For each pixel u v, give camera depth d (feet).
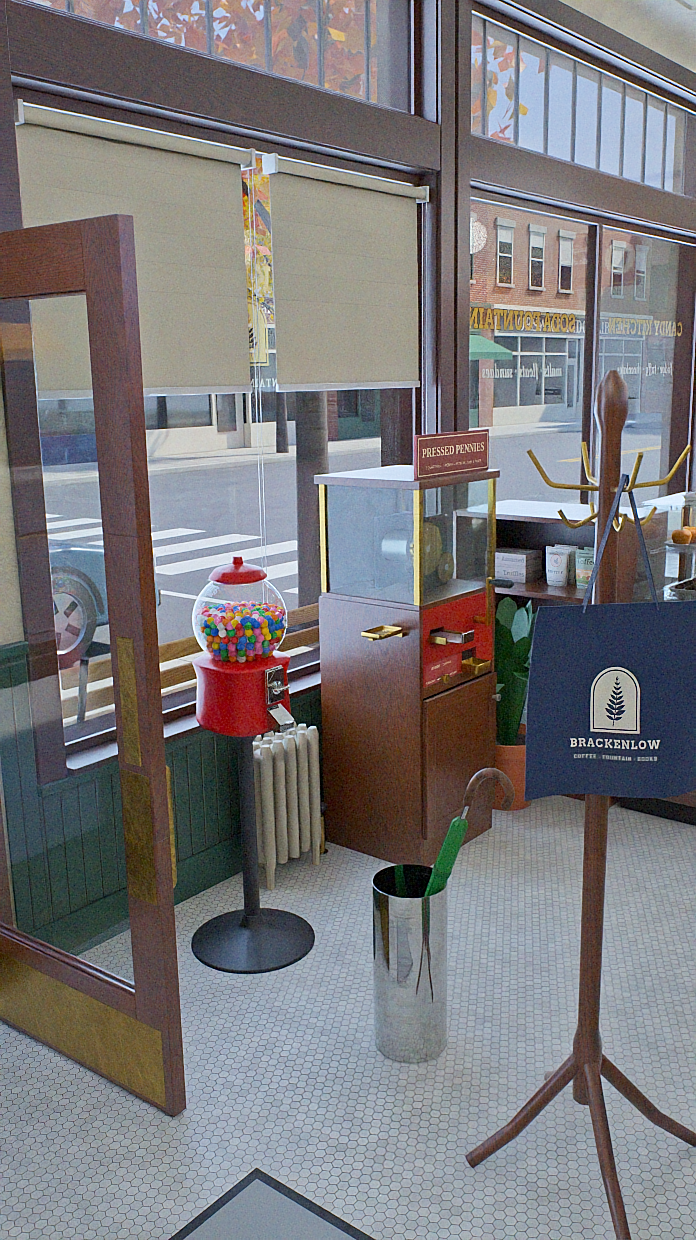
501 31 15.873
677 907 11.937
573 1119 8.574
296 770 12.571
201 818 12.364
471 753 13.373
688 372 22.750
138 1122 8.632
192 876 12.337
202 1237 7.433
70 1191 7.905
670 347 23.024
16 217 9.509
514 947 11.171
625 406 6.802
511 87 20.897
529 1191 7.825
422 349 14.856
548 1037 9.643
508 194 16.124
